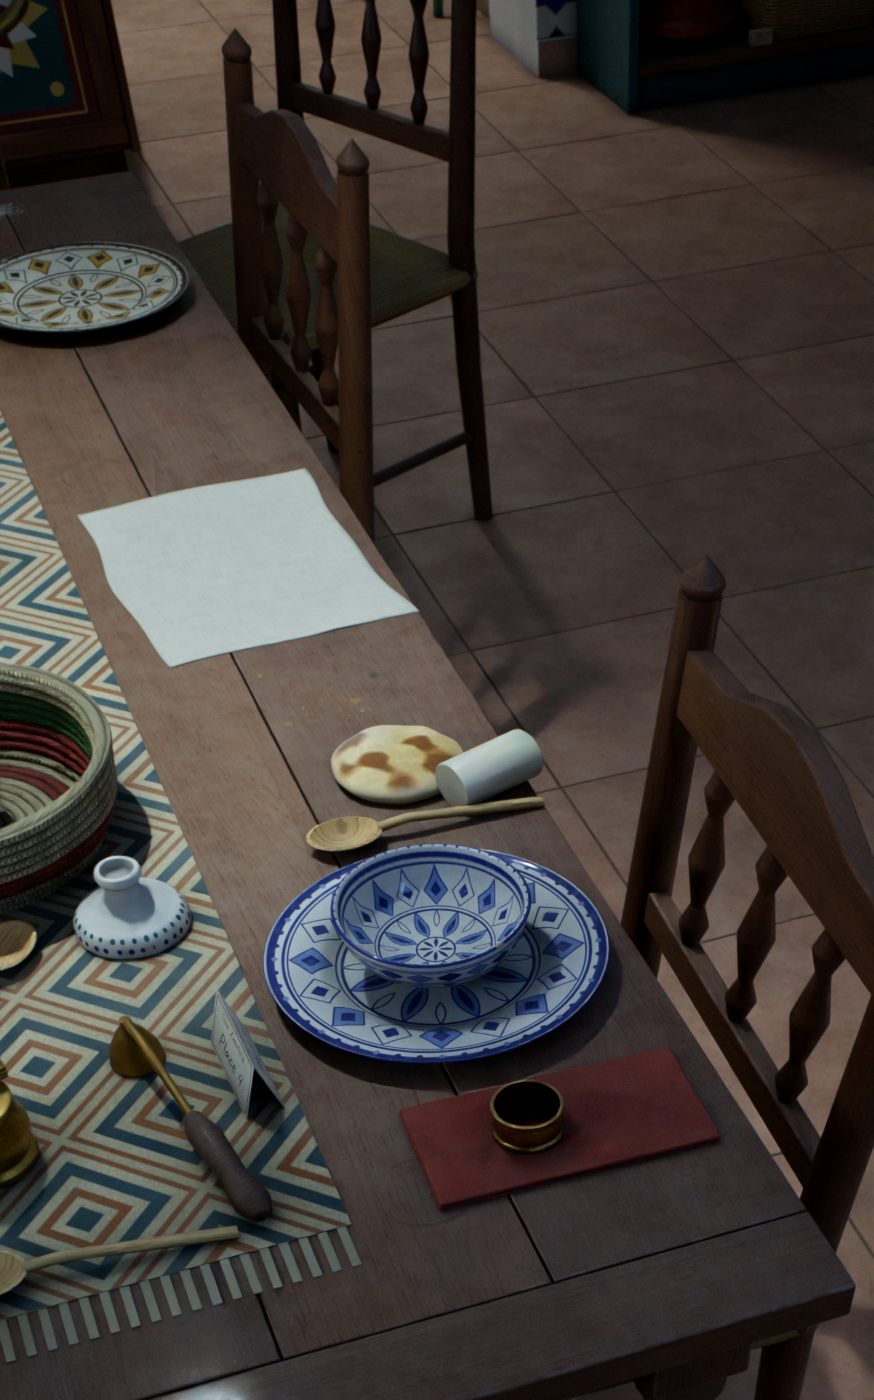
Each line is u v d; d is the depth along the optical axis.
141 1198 1.108
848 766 2.553
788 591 2.844
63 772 1.368
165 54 4.457
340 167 1.730
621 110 4.160
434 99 4.231
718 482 3.066
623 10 3.984
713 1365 1.192
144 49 4.483
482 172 3.943
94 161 3.830
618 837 2.458
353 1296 1.059
